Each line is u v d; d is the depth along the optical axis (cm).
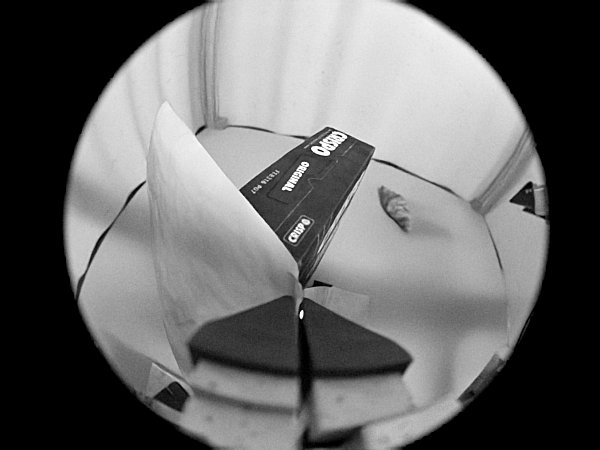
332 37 32.6
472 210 54.8
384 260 35.5
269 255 9.3
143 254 27.1
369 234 38.8
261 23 30.2
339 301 20.5
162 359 17.8
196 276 9.7
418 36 24.1
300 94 47.4
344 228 38.7
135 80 20.4
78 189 16.2
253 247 9.3
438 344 25.5
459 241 42.9
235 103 52.2
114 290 21.0
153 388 13.1
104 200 24.7
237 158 47.2
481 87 26.4
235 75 44.1
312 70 41.4
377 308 29.4
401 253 37.2
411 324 28.0
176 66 29.4
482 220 52.8
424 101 39.8
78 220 17.9
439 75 31.6
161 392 12.9
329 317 6.6
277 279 9.3
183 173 10.1
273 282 9.3
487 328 27.1
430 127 44.8
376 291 31.3
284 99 48.6
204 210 9.6
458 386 18.8
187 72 35.0
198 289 9.6
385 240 38.6
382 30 26.8
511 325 26.0
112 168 25.9
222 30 30.7
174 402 12.6
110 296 20.0
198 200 9.7
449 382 20.0
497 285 35.4
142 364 15.7
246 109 54.4
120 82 15.9
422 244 39.7
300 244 10.1
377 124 48.8
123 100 19.8
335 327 5.6
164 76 28.6
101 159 21.0
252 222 9.4
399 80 36.6
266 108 53.1
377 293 31.1
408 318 28.7
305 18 27.8
